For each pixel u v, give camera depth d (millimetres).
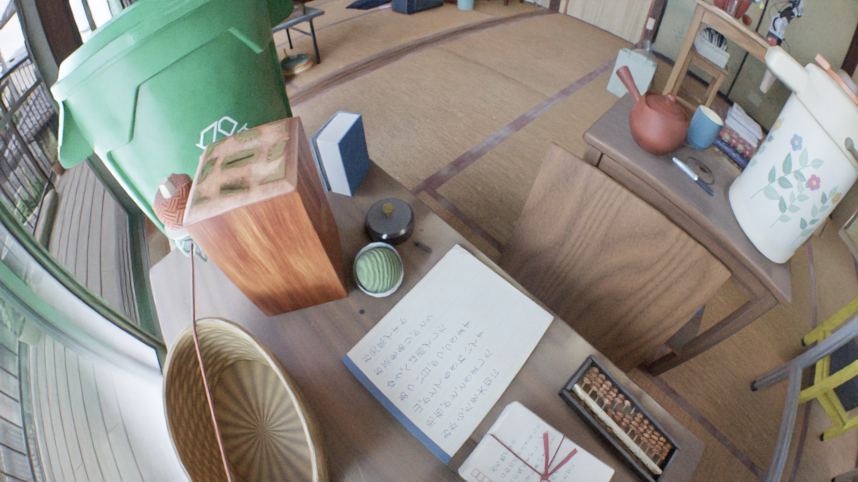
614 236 502
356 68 1570
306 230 294
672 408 601
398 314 398
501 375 353
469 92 1404
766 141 308
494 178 1060
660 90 1646
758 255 335
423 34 1886
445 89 1416
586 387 348
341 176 493
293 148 282
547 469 253
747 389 586
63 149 299
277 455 284
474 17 2170
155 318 700
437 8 2315
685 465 265
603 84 1575
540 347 382
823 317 666
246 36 468
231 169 262
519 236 650
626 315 535
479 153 1135
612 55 1913
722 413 563
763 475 402
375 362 360
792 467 366
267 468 272
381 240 457
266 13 531
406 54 1669
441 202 989
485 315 399
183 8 295
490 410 336
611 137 475
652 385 645
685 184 418
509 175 1071
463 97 1375
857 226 796
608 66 1758
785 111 254
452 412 327
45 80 349
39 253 247
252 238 275
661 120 397
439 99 1359
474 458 269
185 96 413
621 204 473
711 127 428
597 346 609
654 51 2101
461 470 269
